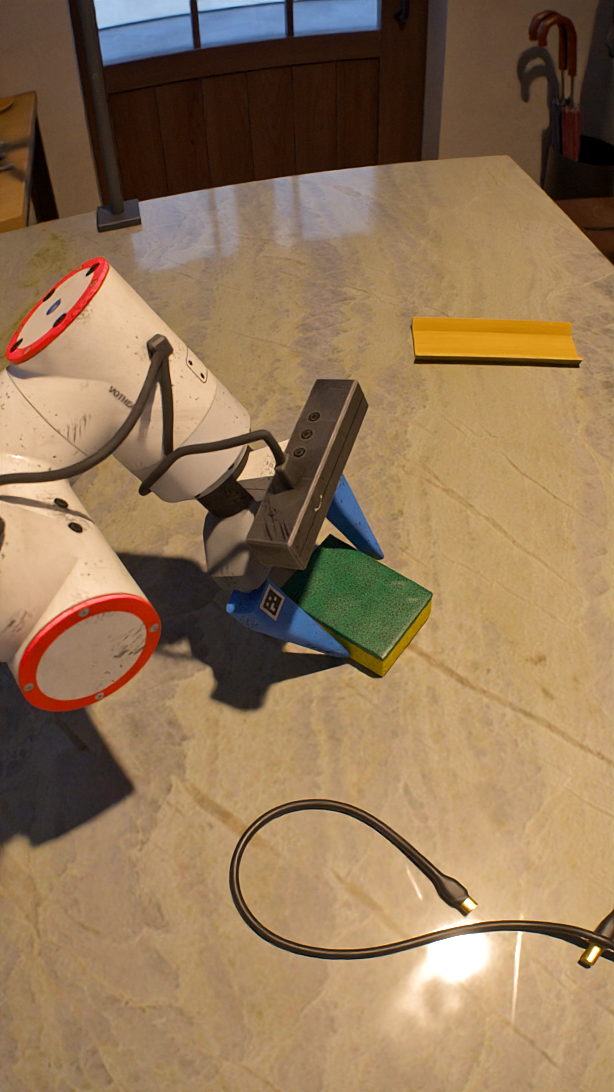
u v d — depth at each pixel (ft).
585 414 2.575
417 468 2.427
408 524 2.293
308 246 3.216
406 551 2.234
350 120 6.431
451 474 2.411
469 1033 1.430
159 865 1.684
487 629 2.072
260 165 6.557
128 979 1.509
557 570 2.185
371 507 2.334
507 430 2.527
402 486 2.383
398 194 3.506
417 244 3.223
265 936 1.566
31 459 1.387
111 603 1.197
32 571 1.133
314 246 3.216
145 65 5.519
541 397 2.625
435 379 2.680
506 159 3.776
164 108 5.889
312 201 3.466
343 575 2.057
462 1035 1.428
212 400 1.541
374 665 1.961
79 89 5.140
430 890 1.645
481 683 1.973
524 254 3.186
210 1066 1.389
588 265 3.147
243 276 3.083
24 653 1.151
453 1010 1.466
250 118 6.178
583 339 2.827
